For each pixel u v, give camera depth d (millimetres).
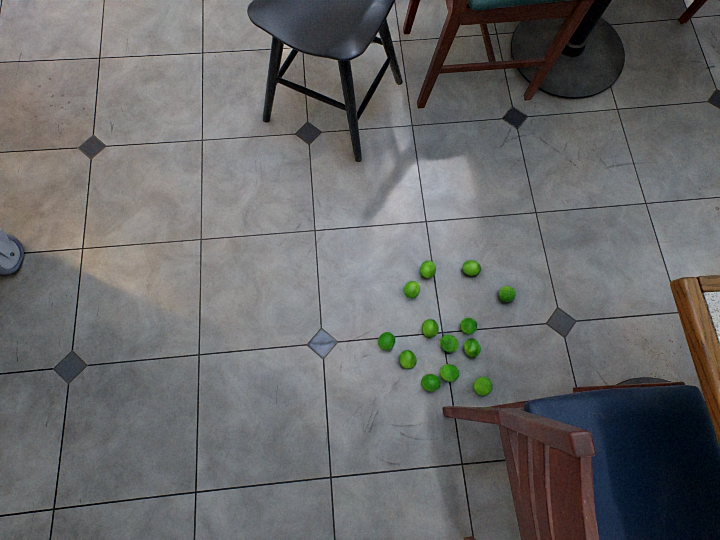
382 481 1278
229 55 1714
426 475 1284
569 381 1368
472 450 1305
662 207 1545
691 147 1617
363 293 1442
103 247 1478
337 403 1339
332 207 1531
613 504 832
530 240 1504
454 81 1692
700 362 662
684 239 1511
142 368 1363
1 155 1573
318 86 1678
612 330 1416
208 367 1366
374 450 1302
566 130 1633
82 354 1374
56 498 1258
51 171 1557
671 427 873
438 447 1307
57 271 1451
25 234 1488
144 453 1293
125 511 1249
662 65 1722
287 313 1419
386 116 1643
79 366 1363
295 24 1214
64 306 1418
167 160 1577
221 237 1493
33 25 1740
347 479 1278
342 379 1360
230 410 1330
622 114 1656
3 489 1263
